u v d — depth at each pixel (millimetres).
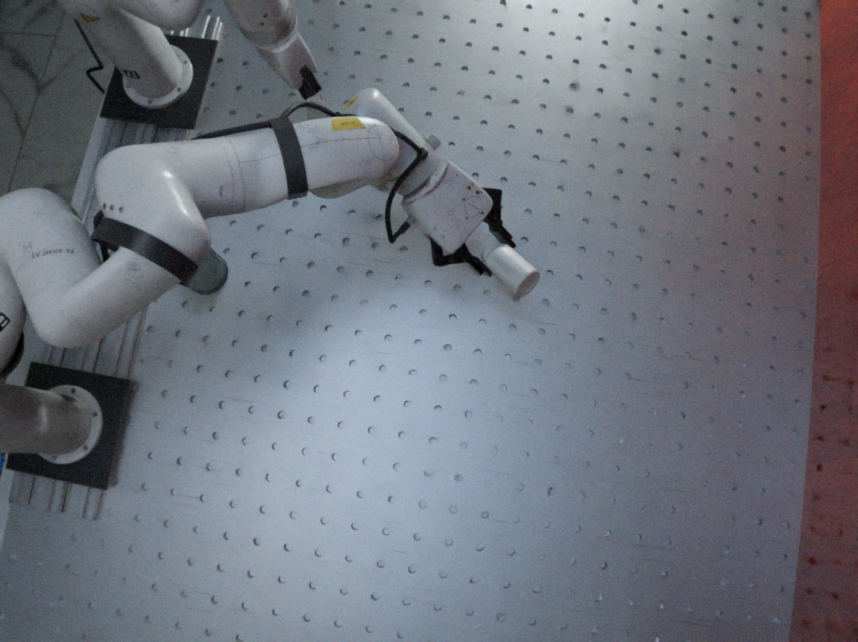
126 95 1172
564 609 1045
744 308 1141
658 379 1119
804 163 1194
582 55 1232
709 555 1061
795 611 1034
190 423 1098
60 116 2078
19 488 1049
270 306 1136
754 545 1064
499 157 1191
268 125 742
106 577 1048
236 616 1039
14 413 834
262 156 721
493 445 1094
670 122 1207
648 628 1039
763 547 1063
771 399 1117
